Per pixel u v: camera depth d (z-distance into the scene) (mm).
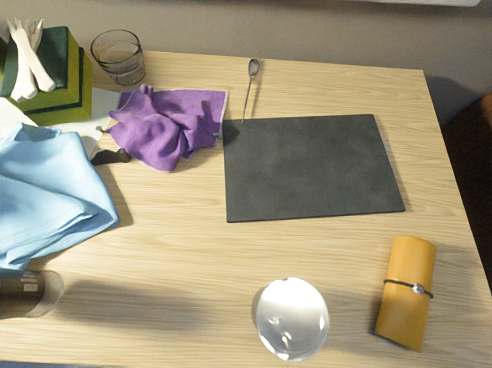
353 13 482
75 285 366
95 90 513
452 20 483
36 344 337
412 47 537
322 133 474
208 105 499
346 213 412
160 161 425
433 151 474
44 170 431
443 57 554
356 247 398
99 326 346
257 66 550
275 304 265
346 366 334
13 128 448
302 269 383
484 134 620
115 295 362
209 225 407
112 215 394
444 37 513
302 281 274
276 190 425
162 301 360
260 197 420
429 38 517
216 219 411
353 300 367
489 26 489
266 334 254
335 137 471
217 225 407
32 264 376
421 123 500
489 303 370
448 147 726
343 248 397
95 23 537
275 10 486
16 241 373
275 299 267
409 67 582
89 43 583
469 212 645
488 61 556
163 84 524
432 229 413
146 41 567
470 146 655
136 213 412
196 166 449
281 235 403
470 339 351
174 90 516
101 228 395
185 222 408
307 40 538
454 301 370
